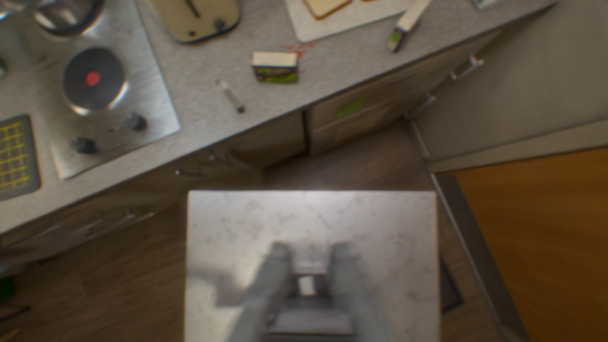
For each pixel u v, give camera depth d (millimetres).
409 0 544
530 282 984
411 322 533
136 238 1451
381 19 548
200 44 566
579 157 631
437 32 547
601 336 762
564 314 875
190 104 555
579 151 628
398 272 543
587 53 531
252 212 566
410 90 816
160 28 573
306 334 356
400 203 555
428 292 537
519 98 728
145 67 560
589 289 744
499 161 880
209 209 570
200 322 550
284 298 173
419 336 530
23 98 573
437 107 1123
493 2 535
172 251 1436
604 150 572
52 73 568
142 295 1422
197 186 1095
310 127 850
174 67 564
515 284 1079
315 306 440
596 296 730
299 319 394
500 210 993
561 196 720
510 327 1243
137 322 1410
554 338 969
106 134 550
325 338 342
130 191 762
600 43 503
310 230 558
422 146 1364
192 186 1054
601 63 514
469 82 887
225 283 555
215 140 546
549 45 596
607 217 620
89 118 555
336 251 178
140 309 1416
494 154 889
